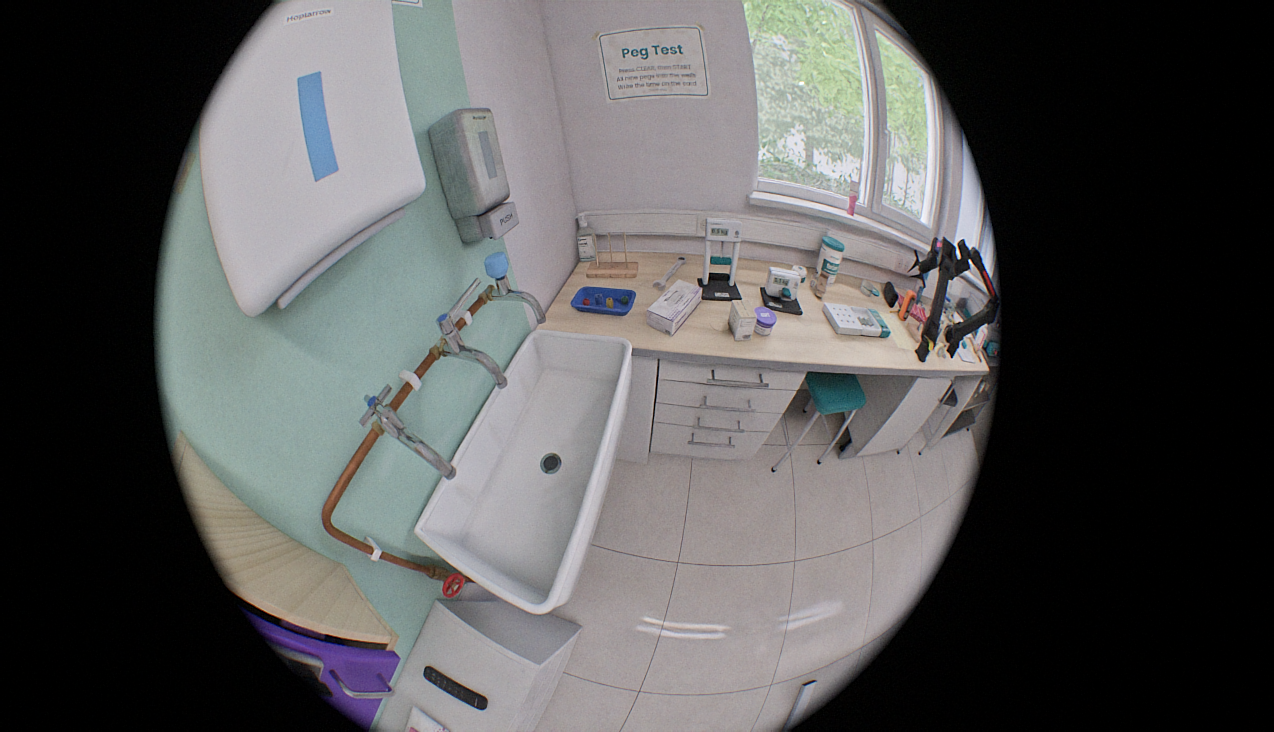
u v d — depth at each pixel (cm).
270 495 10.1
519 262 73.3
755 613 44.6
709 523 84.1
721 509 87.1
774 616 39.0
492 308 59.1
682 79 62.6
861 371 41.3
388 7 9.5
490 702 13.7
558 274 99.4
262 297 9.4
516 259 71.7
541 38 62.4
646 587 70.0
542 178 80.3
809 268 80.7
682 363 69.7
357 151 16.1
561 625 55.0
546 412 68.3
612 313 78.4
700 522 85.8
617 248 115.8
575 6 52.8
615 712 24.7
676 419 86.0
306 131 9.5
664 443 98.3
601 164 94.6
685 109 69.7
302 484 16.0
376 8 8.2
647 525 91.4
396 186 22.1
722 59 51.4
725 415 76.3
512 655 25.0
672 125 75.4
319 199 13.6
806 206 66.2
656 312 68.4
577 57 68.2
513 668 22.3
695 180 85.1
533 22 55.2
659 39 55.0
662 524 90.1
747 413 72.2
